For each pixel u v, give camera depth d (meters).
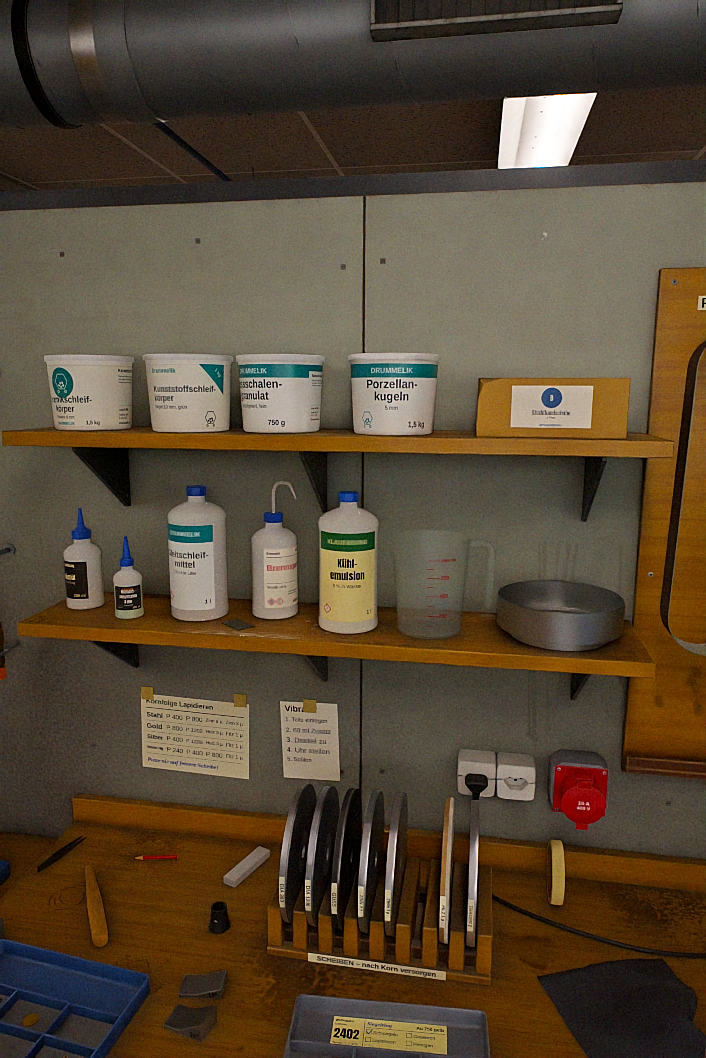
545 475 1.170
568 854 1.256
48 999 0.985
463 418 1.177
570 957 1.085
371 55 1.080
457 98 1.147
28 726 1.426
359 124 2.239
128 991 1.015
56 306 1.262
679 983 1.023
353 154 2.524
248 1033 0.954
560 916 1.170
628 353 1.117
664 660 1.174
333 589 1.099
